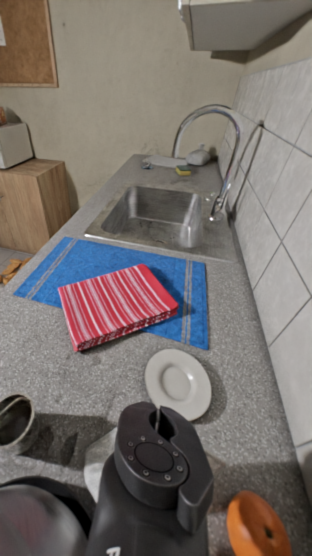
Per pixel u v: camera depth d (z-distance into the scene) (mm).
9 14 1350
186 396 342
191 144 1478
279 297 402
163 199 1079
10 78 1565
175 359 381
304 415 289
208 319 462
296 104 482
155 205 1107
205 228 758
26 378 365
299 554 230
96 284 518
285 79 571
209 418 324
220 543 235
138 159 1483
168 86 1334
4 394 346
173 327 441
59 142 1748
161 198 1079
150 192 1080
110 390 352
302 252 359
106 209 867
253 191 650
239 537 216
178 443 154
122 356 397
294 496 263
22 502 178
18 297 504
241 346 415
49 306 485
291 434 306
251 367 384
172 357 384
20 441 260
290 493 264
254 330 443
